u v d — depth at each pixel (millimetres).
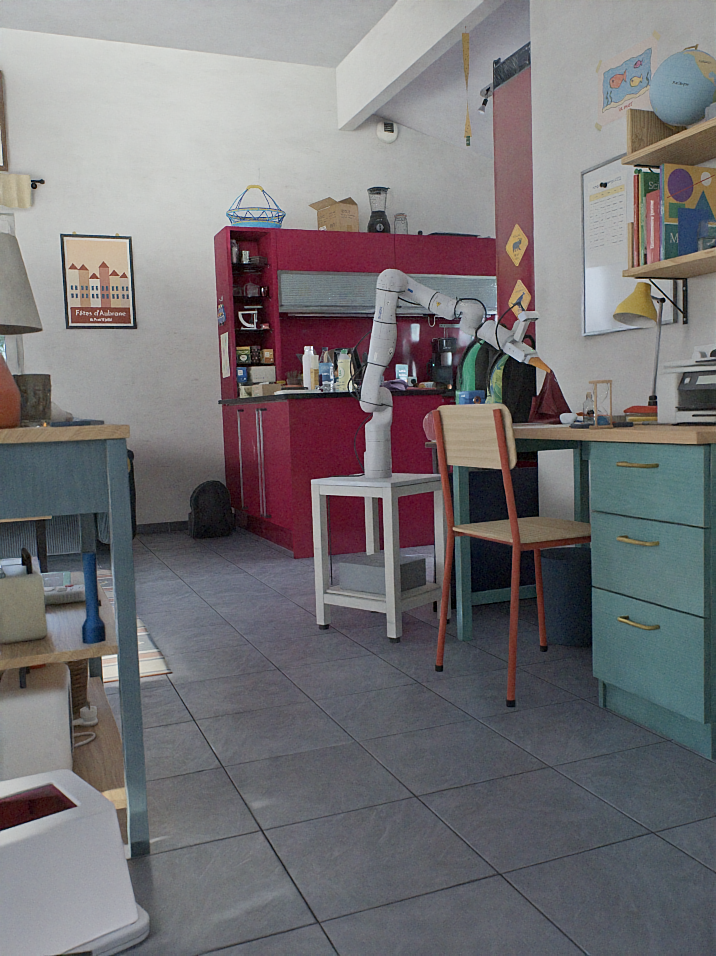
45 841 1261
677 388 2226
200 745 2124
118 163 5770
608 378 3041
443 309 2956
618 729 2131
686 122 2451
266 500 5199
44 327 5664
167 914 1409
